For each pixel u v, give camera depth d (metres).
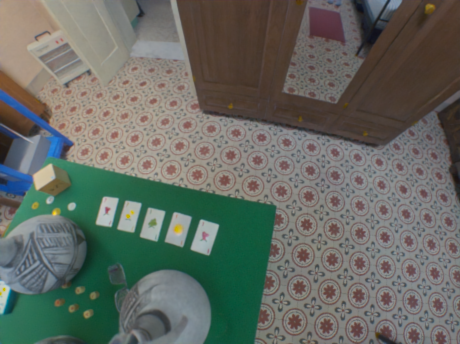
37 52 1.374
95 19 1.363
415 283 1.083
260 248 0.486
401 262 1.137
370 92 0.991
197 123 1.536
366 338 0.969
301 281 1.103
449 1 0.541
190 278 0.372
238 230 0.504
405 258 1.146
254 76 1.083
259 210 0.525
